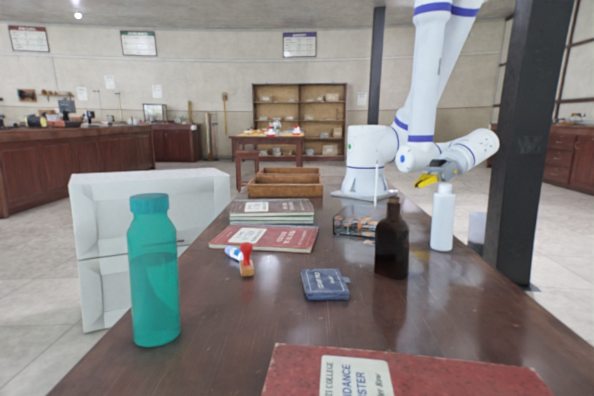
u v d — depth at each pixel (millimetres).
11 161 4517
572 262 3092
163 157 9440
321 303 752
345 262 957
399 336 647
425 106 1407
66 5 8073
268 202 1437
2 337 2131
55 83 10009
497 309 743
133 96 9981
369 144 1644
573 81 6927
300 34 9467
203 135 10082
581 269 2964
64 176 5369
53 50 9871
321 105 9759
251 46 9586
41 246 3502
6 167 4451
